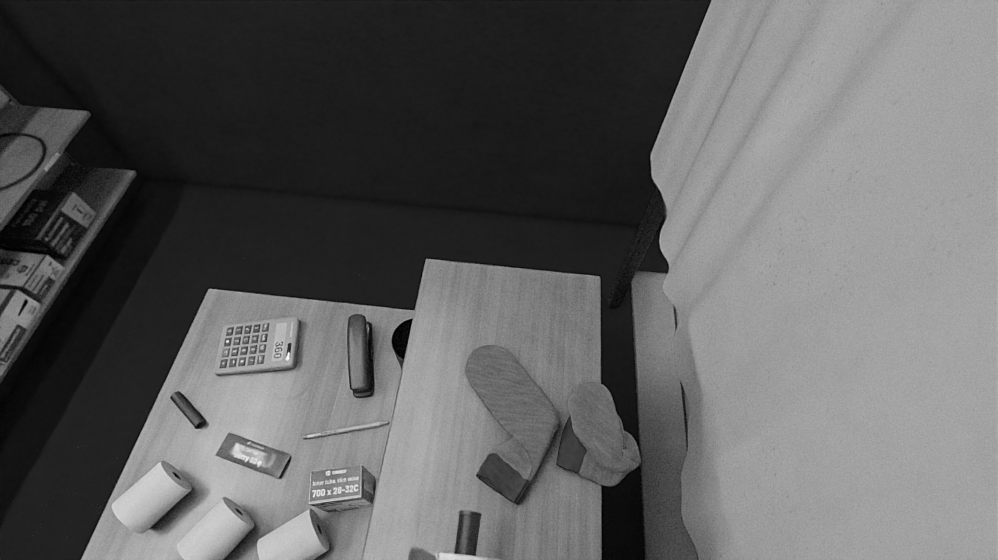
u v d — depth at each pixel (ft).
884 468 1.498
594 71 5.264
